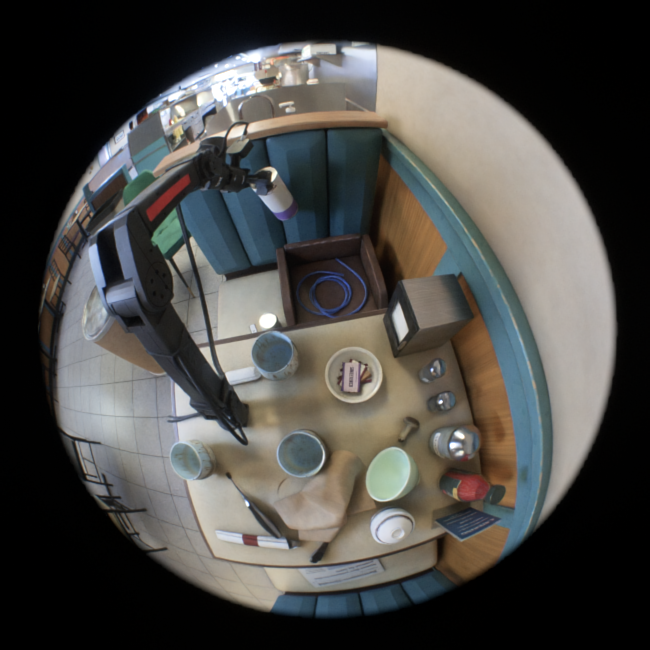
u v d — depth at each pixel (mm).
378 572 480
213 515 383
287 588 441
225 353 544
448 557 462
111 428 1094
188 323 1415
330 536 360
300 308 791
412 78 266
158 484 979
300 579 474
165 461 1055
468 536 233
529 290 276
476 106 177
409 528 308
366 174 640
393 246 815
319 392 506
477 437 332
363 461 445
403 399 494
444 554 507
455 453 335
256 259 928
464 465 422
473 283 409
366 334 555
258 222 747
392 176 646
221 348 549
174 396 501
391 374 517
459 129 277
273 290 943
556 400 219
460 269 443
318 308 784
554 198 149
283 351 525
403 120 447
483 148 249
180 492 979
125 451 1039
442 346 538
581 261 139
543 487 170
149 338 227
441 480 392
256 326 883
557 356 223
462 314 383
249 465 442
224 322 899
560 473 146
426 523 371
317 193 691
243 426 467
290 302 725
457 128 280
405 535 301
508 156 201
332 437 467
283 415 487
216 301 1471
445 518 354
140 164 1739
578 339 172
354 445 459
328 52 393
